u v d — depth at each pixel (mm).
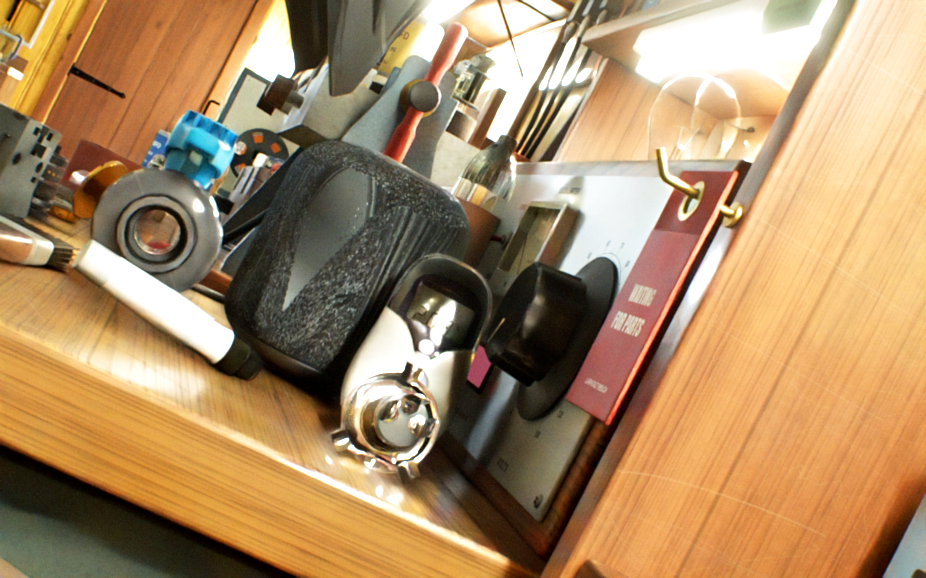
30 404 464
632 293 479
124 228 717
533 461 593
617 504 465
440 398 650
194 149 720
